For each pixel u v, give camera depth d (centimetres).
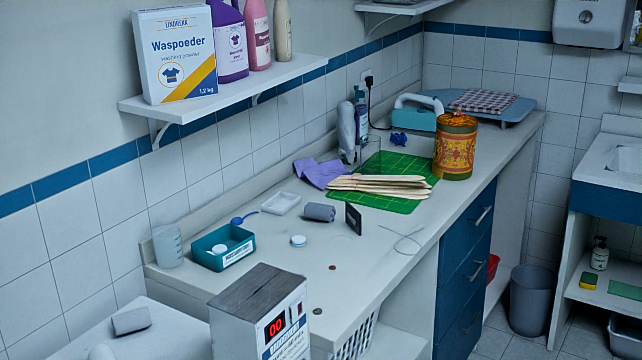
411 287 205.4
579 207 231.6
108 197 153.7
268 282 124.0
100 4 140.3
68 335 152.1
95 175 148.9
